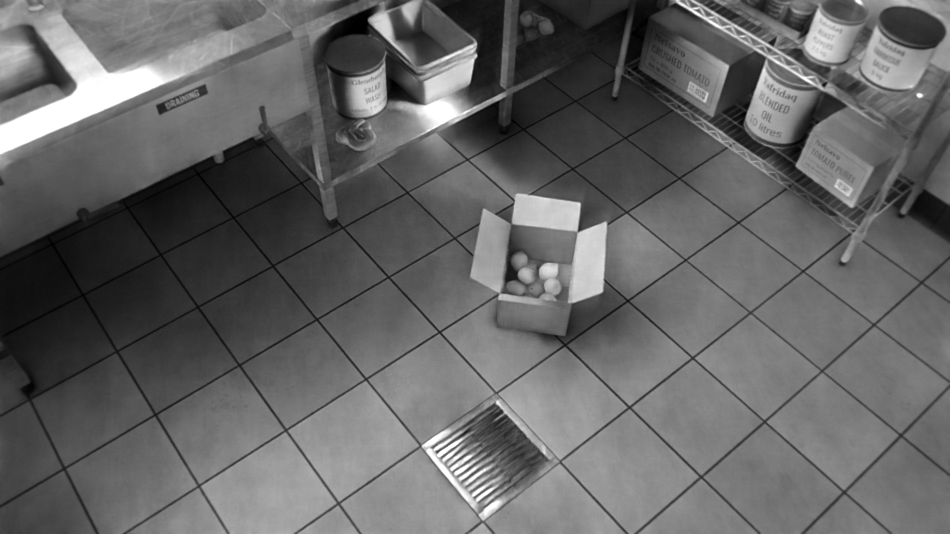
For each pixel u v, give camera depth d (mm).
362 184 3173
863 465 2424
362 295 2828
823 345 2700
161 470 2410
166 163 2329
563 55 3310
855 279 2879
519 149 3302
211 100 2290
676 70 3183
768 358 2667
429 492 2371
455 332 2731
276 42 2302
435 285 2857
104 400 2560
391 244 2977
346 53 2924
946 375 2624
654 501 2354
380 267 2910
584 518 2321
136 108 2151
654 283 2866
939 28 2466
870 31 2791
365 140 2918
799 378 2618
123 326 2742
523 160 3261
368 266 2911
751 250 2963
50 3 2393
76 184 2180
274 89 2411
